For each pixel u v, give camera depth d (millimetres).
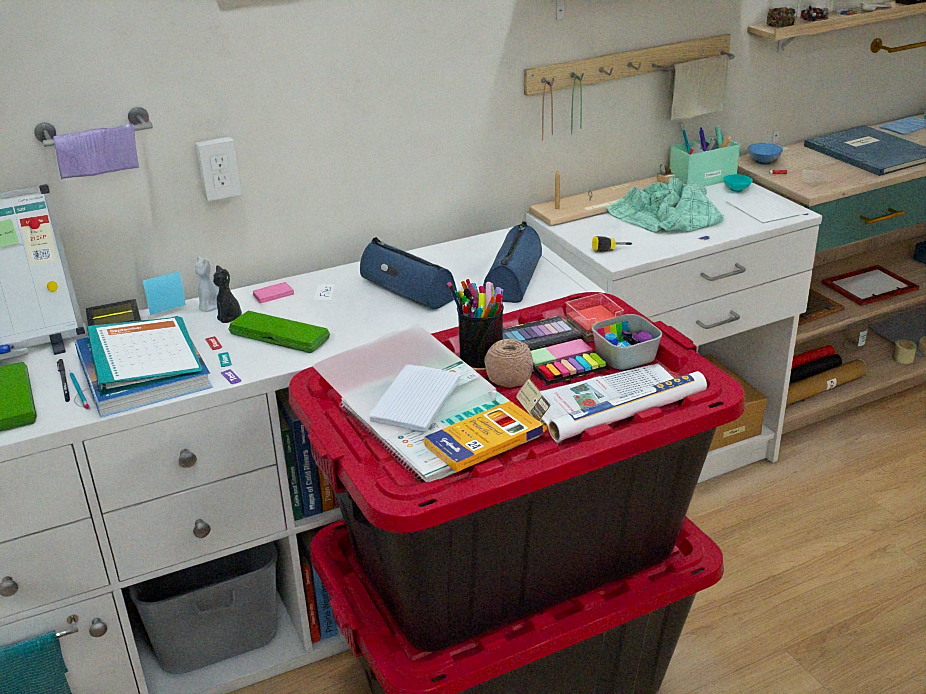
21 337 2024
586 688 2040
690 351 1933
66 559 1930
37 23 1906
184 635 2189
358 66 2223
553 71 2430
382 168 2356
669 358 1918
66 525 1899
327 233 2366
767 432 2843
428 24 2252
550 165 2561
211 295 2158
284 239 2324
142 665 2281
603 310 2054
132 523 1956
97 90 2004
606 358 1923
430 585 1706
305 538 2267
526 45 2384
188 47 2046
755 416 2791
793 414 2934
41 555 1904
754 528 2654
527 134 2491
